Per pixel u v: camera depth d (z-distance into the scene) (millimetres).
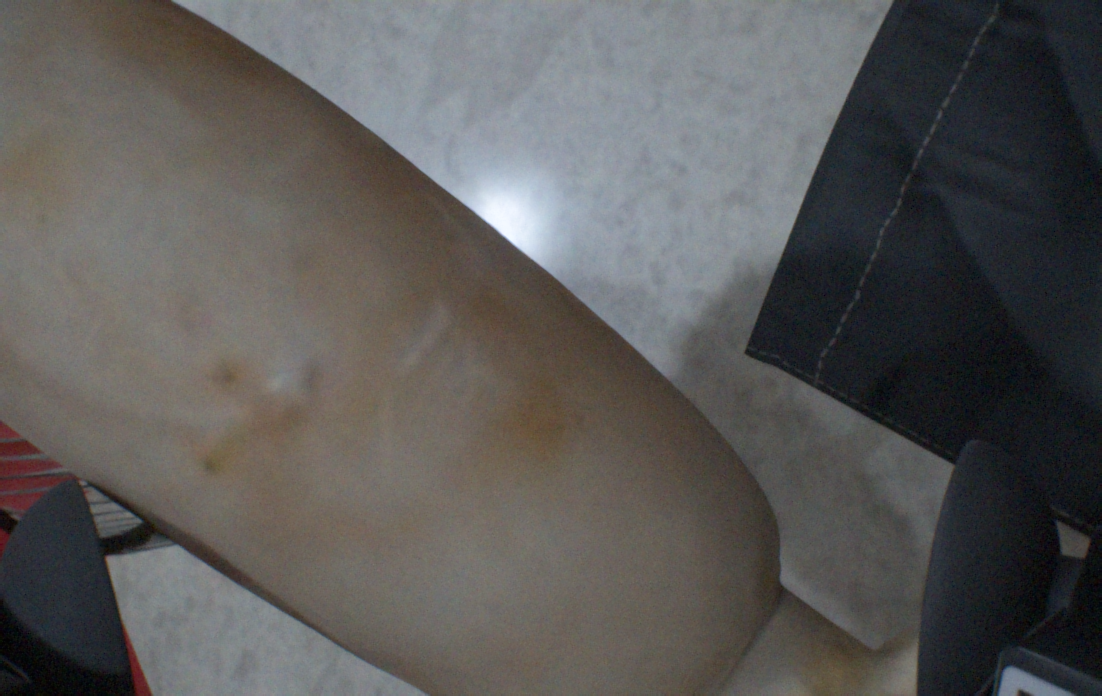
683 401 197
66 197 175
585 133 340
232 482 178
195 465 178
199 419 176
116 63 182
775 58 322
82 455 185
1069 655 154
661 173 331
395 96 363
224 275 175
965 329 297
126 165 176
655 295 329
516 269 192
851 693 192
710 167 326
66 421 182
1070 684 152
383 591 179
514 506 176
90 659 173
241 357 174
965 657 172
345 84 370
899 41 308
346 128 194
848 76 314
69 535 178
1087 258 287
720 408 320
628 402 187
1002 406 292
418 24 362
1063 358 288
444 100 357
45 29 182
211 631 372
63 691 175
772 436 314
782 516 311
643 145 333
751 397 317
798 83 319
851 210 309
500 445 176
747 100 323
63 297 175
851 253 308
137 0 193
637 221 332
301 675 360
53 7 185
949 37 303
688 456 187
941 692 174
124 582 386
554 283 198
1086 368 286
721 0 328
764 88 322
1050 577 180
